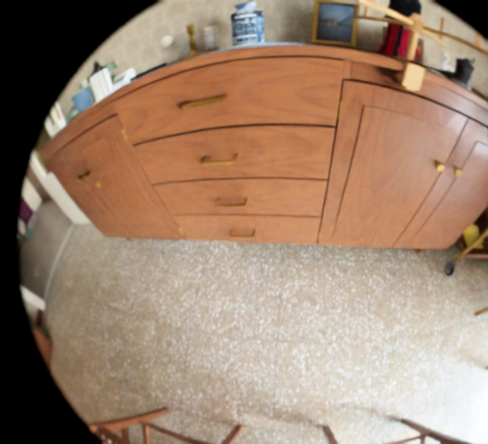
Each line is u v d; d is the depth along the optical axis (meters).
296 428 0.558
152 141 0.403
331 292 0.888
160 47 0.408
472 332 0.730
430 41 0.368
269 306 0.849
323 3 0.298
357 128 0.392
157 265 0.936
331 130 0.404
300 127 0.402
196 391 0.618
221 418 0.563
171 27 0.338
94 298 0.782
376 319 0.815
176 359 0.687
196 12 0.310
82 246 0.981
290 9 0.359
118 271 0.898
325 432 0.495
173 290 0.866
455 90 0.245
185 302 0.838
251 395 0.634
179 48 0.443
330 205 0.617
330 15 0.334
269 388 0.656
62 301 0.713
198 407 0.577
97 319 0.717
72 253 0.939
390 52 0.300
